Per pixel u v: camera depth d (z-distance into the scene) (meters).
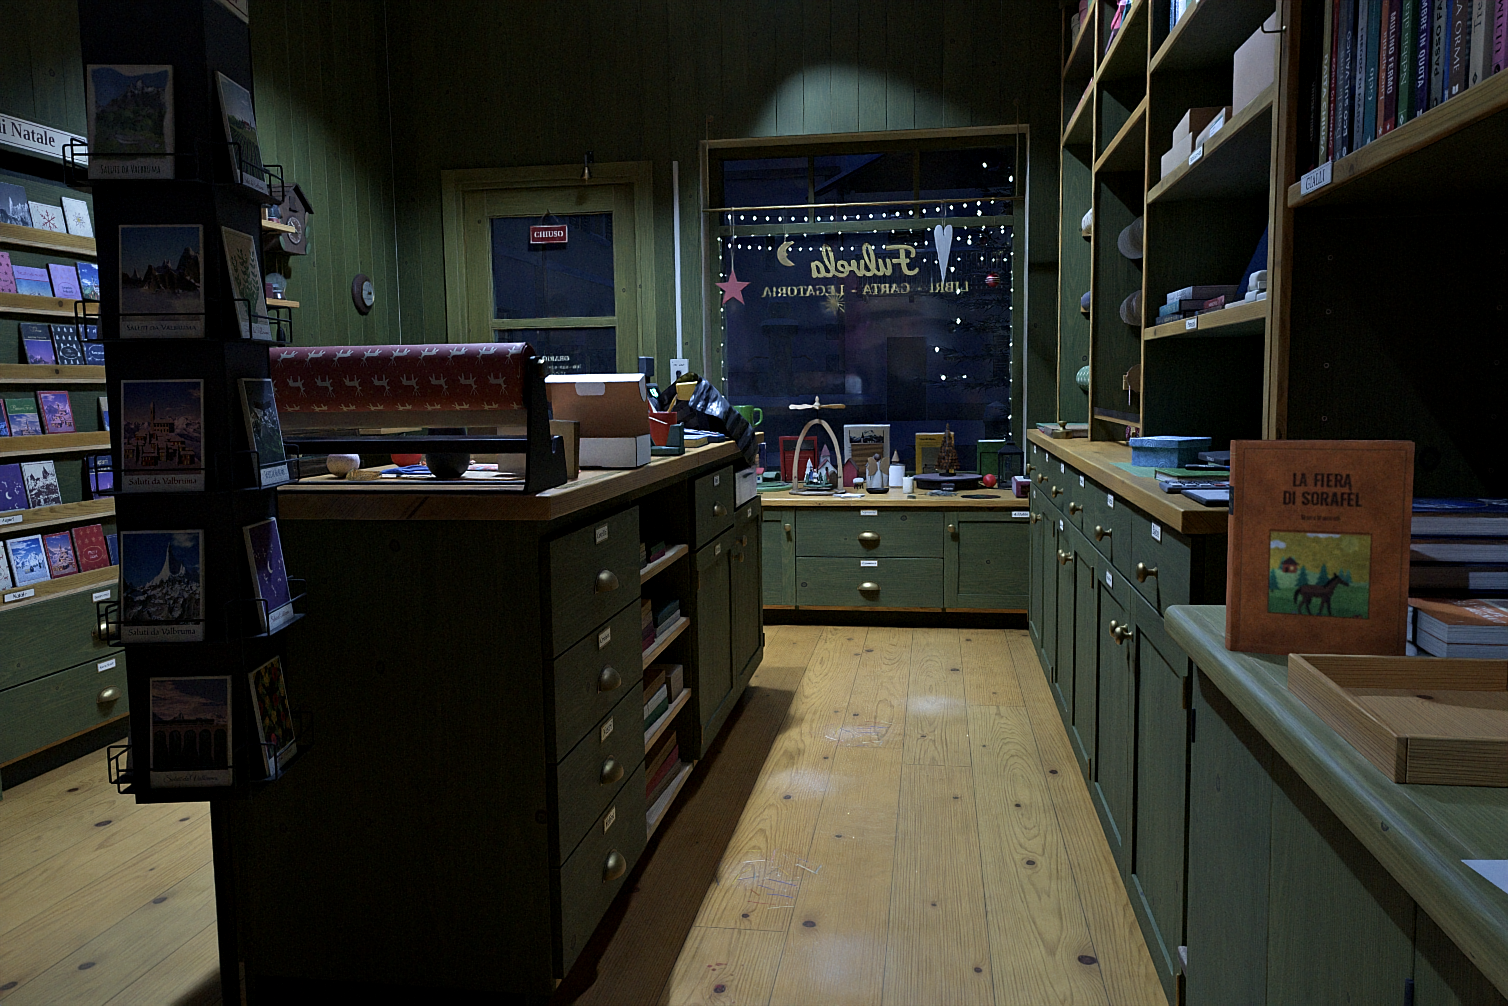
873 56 5.501
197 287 1.485
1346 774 0.840
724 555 3.388
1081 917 2.321
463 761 1.885
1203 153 2.006
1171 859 1.822
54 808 3.023
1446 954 0.743
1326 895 0.969
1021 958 2.160
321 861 1.945
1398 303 1.361
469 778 1.886
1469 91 0.904
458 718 1.878
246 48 1.605
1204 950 1.405
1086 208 4.258
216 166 1.495
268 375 1.661
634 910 2.380
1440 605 1.164
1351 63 1.211
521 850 1.884
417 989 1.952
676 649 2.976
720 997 2.038
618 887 2.225
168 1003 2.051
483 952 1.914
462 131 5.860
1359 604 1.156
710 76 5.633
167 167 1.460
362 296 5.551
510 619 1.846
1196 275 2.539
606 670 2.118
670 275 5.765
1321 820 0.981
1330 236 1.365
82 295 3.628
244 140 1.551
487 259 5.939
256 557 1.569
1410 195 1.288
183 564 1.520
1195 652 1.292
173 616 1.518
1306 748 0.915
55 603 3.271
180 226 1.486
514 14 5.756
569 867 1.926
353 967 1.956
